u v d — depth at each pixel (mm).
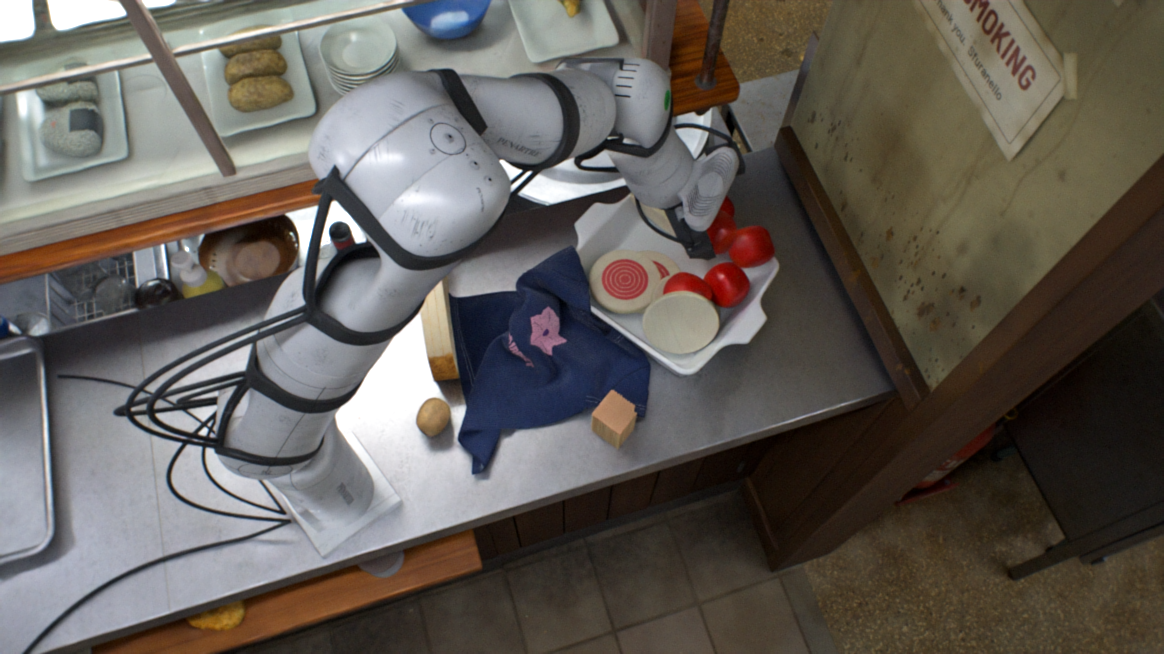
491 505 1130
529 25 1190
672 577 2033
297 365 660
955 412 1118
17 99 1111
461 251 531
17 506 1120
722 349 1231
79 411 1178
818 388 1207
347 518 1078
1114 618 2006
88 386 1194
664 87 773
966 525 2095
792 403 1197
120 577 1079
